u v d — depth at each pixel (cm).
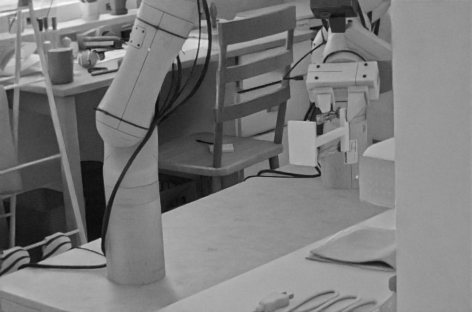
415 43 100.0
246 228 220.3
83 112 428.6
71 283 196.1
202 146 382.2
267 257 203.7
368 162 123.5
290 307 149.0
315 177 250.6
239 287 158.6
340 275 160.8
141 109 184.9
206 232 219.2
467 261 101.3
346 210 227.7
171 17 180.8
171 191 412.1
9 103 365.9
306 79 180.3
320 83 179.3
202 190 404.9
